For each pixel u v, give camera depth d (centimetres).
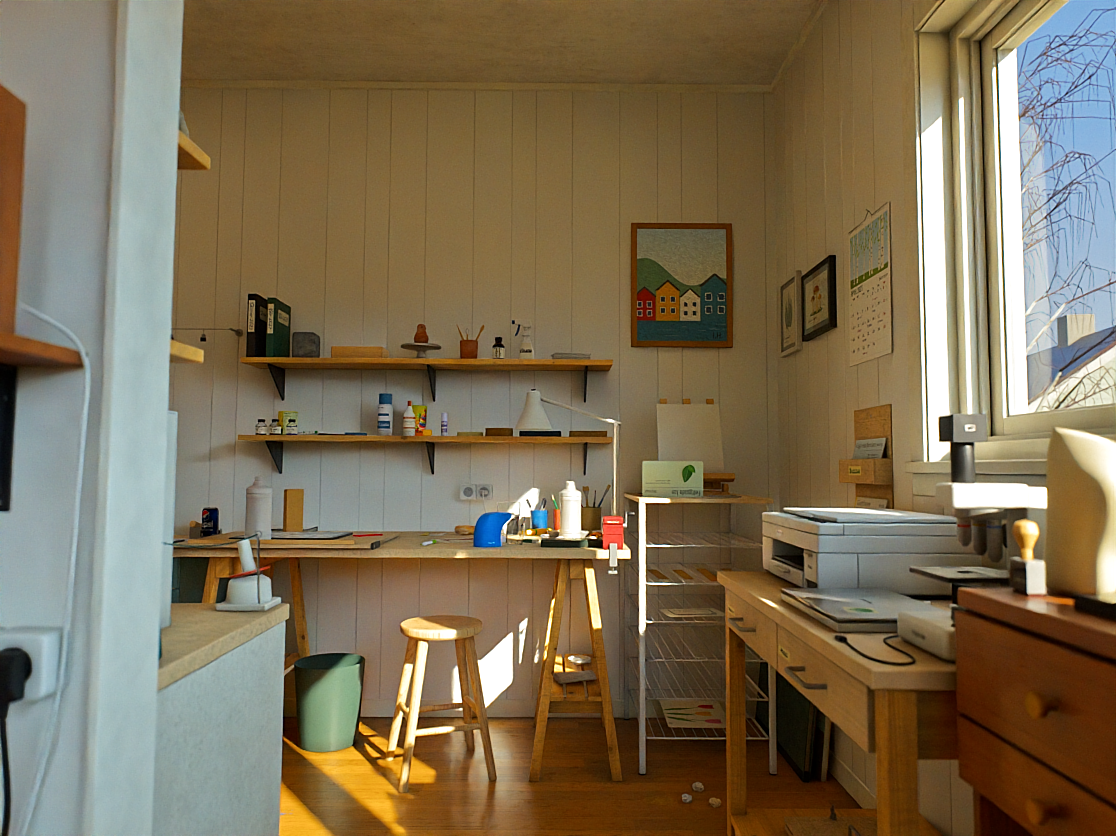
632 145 332.0
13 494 82.8
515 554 250.3
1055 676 79.8
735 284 328.5
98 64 85.9
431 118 332.1
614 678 317.7
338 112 331.9
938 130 198.7
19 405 83.5
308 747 276.4
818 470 275.2
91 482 83.0
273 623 140.9
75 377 83.7
